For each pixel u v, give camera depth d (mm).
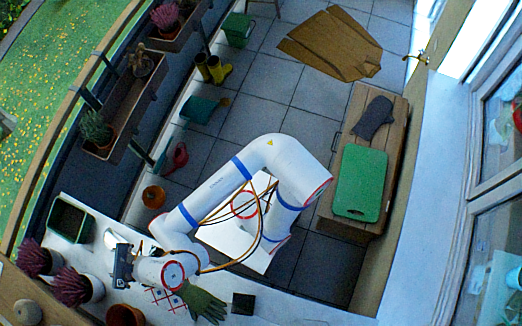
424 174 1346
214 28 2491
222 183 892
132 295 1138
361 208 1611
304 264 1975
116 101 1565
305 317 1096
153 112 2061
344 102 2376
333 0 2784
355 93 1885
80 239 1164
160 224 862
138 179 2233
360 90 1892
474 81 1416
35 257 985
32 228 1200
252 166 912
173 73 2145
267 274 1606
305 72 2483
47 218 1172
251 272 1969
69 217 1233
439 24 1611
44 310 680
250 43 2612
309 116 2343
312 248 2010
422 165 1363
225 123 2348
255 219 1223
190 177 2211
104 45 1364
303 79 2460
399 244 1247
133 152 1967
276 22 2692
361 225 1607
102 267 1179
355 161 1703
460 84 1502
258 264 1361
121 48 1515
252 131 2317
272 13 2736
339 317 1090
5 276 711
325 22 2666
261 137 931
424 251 1221
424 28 2648
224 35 2660
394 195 1743
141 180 2229
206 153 2270
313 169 868
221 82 2438
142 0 1483
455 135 1399
